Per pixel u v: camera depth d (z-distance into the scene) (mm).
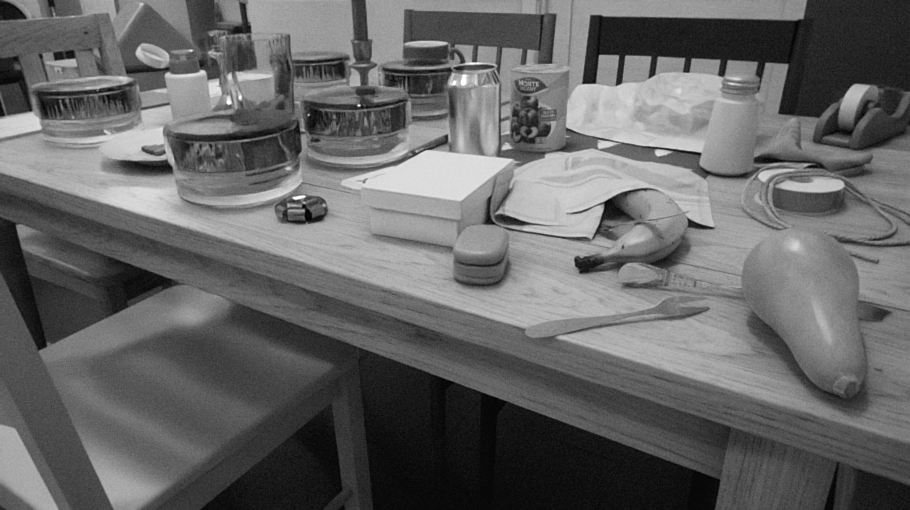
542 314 462
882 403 365
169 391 880
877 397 370
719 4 2244
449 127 801
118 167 819
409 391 1624
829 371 360
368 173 777
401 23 2886
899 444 340
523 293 491
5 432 809
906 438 339
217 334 1013
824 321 374
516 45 1425
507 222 618
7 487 727
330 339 994
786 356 409
